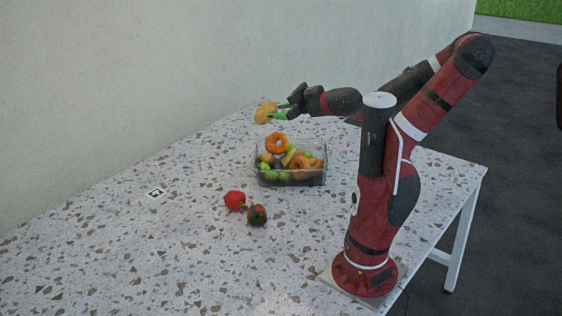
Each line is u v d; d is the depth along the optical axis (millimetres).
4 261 1526
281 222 1646
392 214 1180
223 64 2555
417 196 1196
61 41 1786
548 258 2481
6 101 1692
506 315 2173
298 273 1429
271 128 2278
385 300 1311
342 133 2205
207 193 1819
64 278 1449
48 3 1703
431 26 4968
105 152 2110
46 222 1698
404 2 4218
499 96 4298
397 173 1050
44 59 1755
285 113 1488
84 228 1659
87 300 1367
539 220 2754
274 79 2981
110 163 2152
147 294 1379
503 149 3474
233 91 2694
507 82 4577
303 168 1806
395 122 1340
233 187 1848
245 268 1457
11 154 1767
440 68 1268
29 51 1702
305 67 3230
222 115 2682
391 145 1052
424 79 1414
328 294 1352
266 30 2761
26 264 1510
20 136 1774
